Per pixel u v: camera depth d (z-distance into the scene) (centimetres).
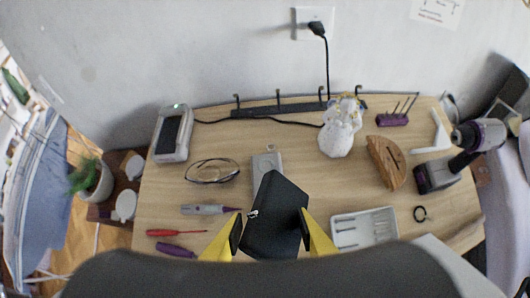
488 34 24.5
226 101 59.5
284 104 53.7
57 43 28.0
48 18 19.7
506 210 36.0
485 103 56.5
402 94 51.4
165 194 44.9
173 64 45.5
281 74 50.7
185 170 47.6
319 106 51.7
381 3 29.4
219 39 40.5
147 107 59.0
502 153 46.8
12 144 89.8
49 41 25.9
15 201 36.8
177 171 47.7
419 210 34.0
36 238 38.4
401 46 38.6
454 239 26.2
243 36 40.2
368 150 43.2
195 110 57.7
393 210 34.0
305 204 13.0
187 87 53.2
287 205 11.8
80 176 58.3
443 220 31.0
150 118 64.2
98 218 61.9
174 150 45.7
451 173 30.3
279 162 42.7
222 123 53.5
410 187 37.2
